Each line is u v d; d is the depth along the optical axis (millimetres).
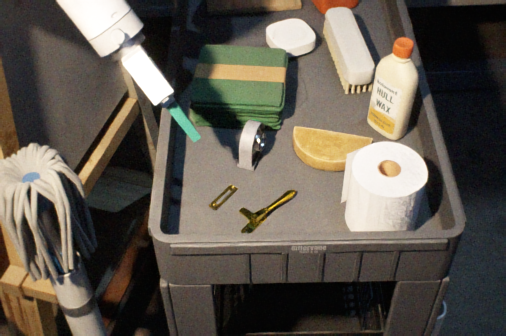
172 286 1057
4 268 1222
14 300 1296
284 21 1378
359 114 1240
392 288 1556
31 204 941
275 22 1434
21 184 937
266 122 1205
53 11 1155
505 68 2409
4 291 1234
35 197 935
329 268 1023
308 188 1120
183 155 1174
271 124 1204
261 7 1449
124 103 1528
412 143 1188
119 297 1690
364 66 1238
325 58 1351
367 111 1245
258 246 971
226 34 1408
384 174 1026
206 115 1210
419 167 996
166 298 1081
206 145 1190
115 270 1747
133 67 899
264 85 1207
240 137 1202
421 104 1179
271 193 1114
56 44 1187
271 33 1351
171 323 1138
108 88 1421
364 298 1522
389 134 1181
